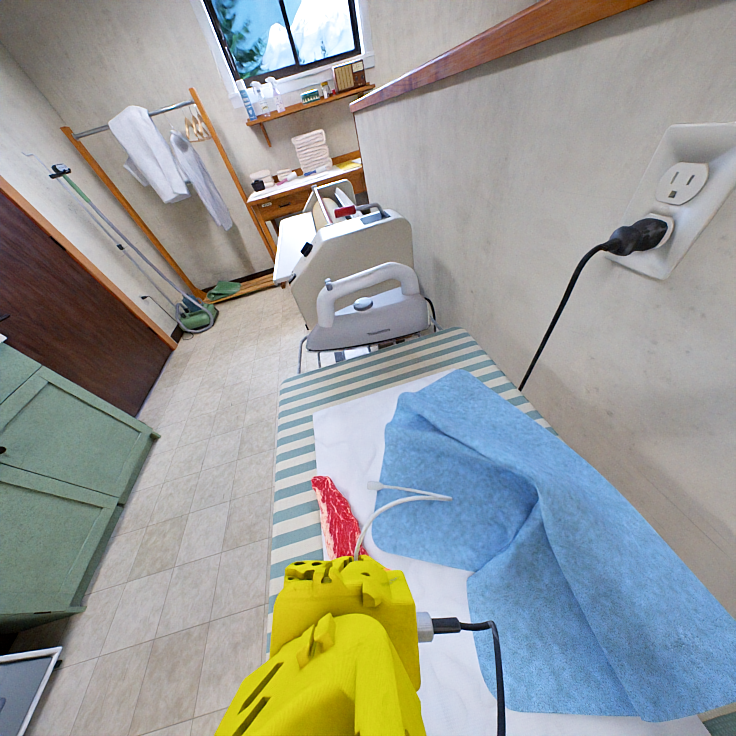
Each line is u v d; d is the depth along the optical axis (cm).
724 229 19.9
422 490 29.5
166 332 241.6
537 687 18.6
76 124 204.5
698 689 17.1
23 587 91.2
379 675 6.5
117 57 187.1
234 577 103.0
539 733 17.4
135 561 115.6
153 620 98.8
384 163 96.8
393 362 45.9
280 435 39.9
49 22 171.7
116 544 123.0
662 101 21.0
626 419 32.6
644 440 31.1
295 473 34.9
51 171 179.5
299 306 76.5
